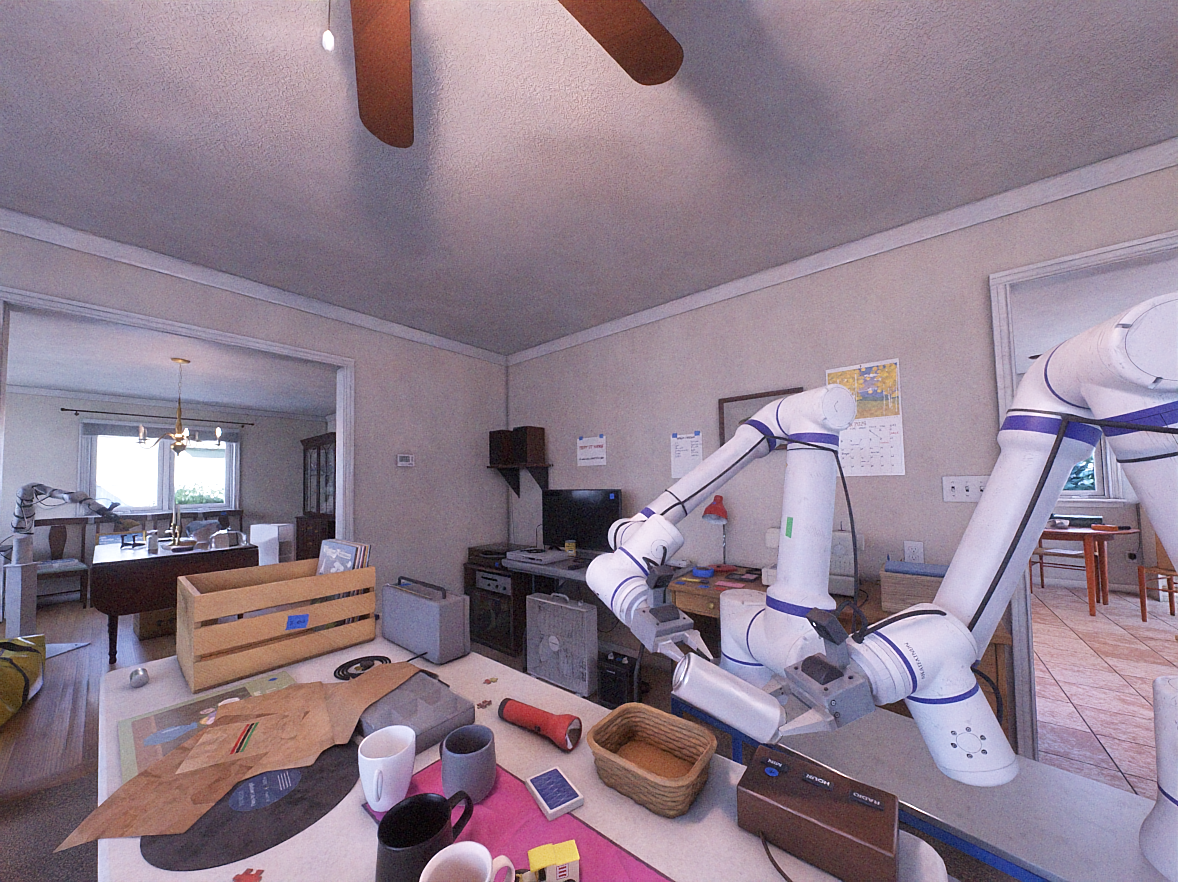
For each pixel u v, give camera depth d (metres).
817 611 0.615
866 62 1.117
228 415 5.678
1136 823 0.692
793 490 1.011
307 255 2.010
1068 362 0.559
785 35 1.046
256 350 2.288
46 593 4.385
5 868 1.290
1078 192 1.539
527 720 0.823
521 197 1.637
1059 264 1.568
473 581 3.303
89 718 2.171
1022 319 2.998
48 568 4.087
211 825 0.603
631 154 1.430
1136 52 1.084
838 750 0.914
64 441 4.530
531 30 1.026
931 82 1.175
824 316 2.100
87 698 2.383
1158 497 0.497
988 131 1.345
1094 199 1.518
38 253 1.698
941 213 1.762
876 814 0.529
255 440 5.907
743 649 1.108
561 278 2.297
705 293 2.472
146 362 3.614
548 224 1.813
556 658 2.460
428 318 2.809
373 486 2.759
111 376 4.024
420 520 3.014
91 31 0.991
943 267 1.800
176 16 0.968
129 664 2.853
